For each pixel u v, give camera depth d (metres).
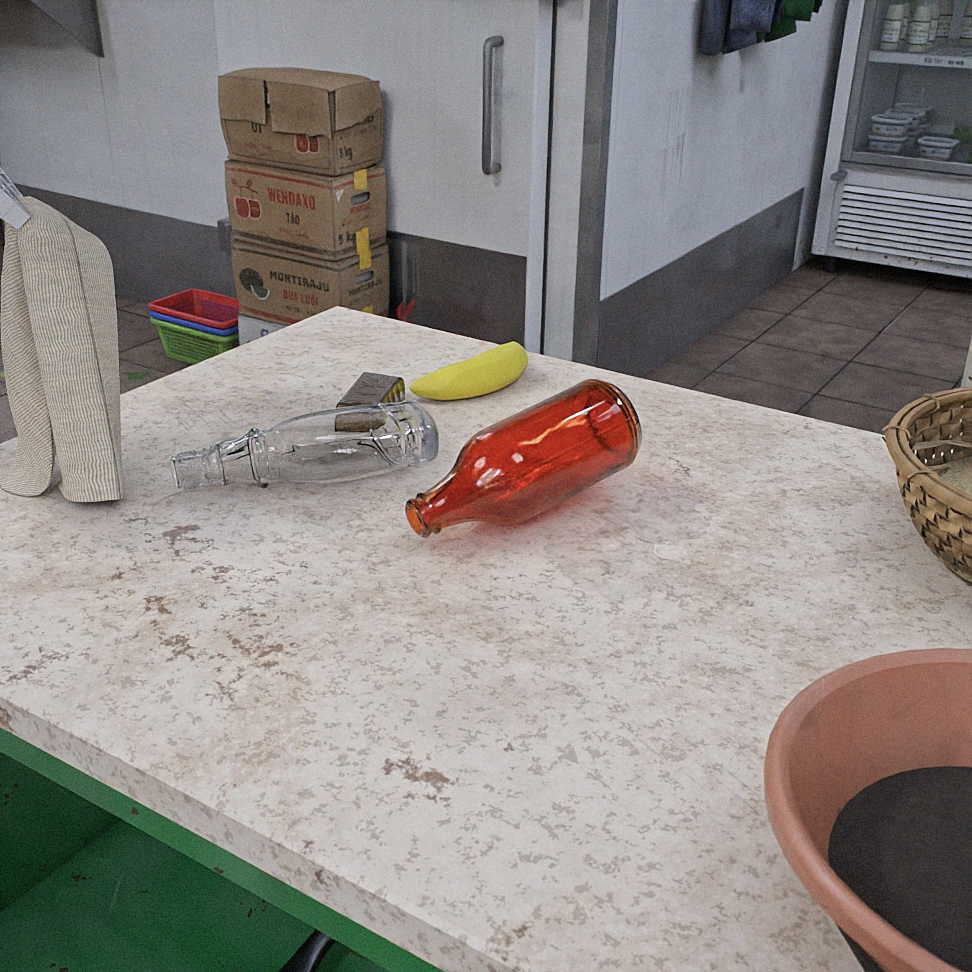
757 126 3.568
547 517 0.850
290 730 0.633
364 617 0.731
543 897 0.532
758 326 3.711
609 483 0.900
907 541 0.827
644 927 0.518
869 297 3.982
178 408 1.015
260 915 1.036
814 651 0.706
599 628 0.724
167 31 3.339
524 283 2.902
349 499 0.870
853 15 3.826
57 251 0.807
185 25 3.294
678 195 3.203
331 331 1.194
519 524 0.840
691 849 0.560
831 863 0.527
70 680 0.670
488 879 0.541
